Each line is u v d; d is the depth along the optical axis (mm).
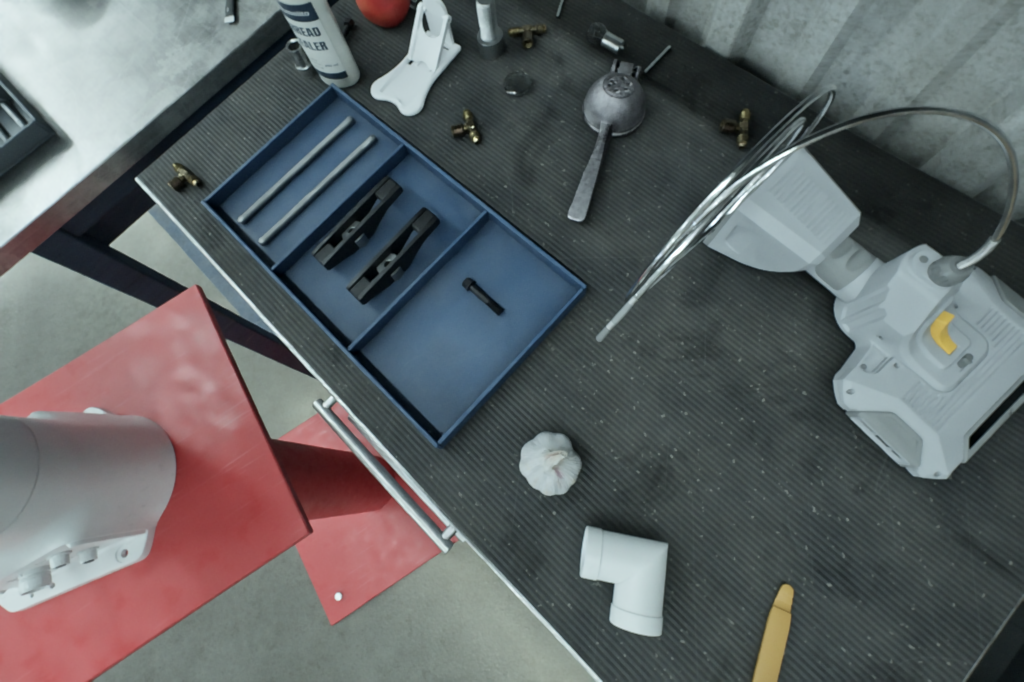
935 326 382
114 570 530
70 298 1644
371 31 621
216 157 593
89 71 660
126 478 506
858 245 403
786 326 456
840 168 494
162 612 516
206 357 595
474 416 467
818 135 241
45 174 617
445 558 1275
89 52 670
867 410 399
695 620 398
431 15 565
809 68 508
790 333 454
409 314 500
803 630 388
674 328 468
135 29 673
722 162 512
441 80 586
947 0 400
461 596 1244
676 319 470
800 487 417
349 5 639
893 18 433
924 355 394
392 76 589
